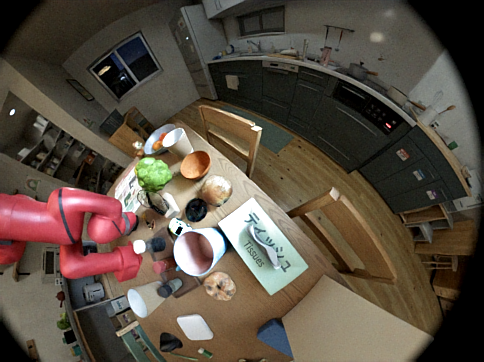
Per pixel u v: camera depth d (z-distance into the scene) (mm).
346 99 404
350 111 437
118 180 559
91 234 122
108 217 157
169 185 405
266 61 669
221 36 880
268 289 164
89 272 124
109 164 1692
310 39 373
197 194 357
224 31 812
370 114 302
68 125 380
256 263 197
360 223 132
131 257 279
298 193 891
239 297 202
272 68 699
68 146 785
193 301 216
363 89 238
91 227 125
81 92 504
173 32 733
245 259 206
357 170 753
